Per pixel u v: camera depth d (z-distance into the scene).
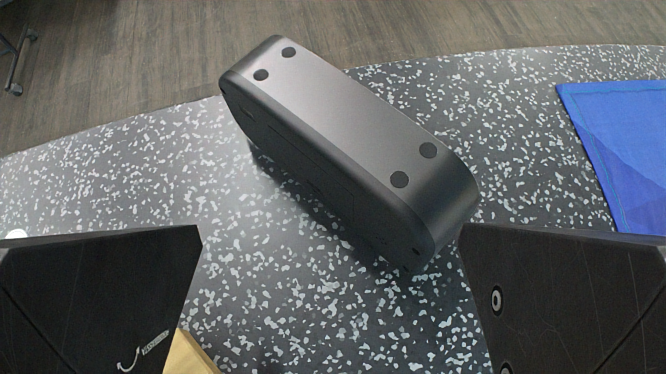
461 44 1.298
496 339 0.095
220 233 0.219
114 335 0.084
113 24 1.687
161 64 1.519
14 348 0.054
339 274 0.199
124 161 0.249
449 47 1.302
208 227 0.221
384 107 0.152
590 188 0.186
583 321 0.056
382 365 0.181
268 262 0.208
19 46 1.645
